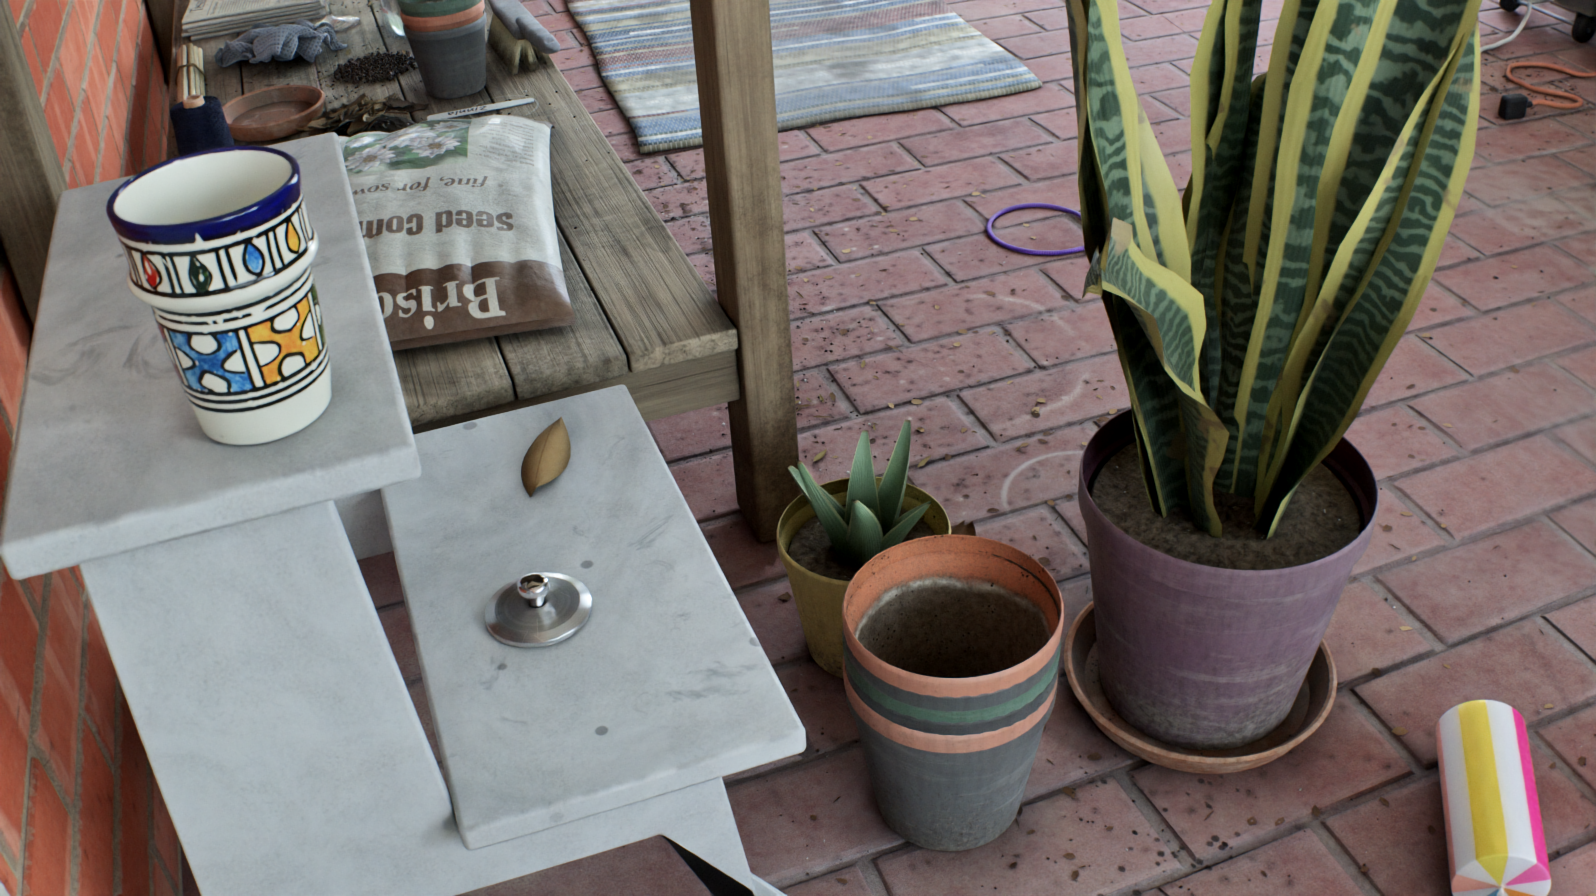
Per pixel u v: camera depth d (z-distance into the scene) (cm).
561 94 168.1
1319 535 102.2
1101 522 101.3
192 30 196.2
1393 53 80.9
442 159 138.8
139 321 73.7
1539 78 221.5
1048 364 157.8
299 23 186.4
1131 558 99.5
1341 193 87.3
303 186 86.5
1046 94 221.4
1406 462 139.8
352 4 204.1
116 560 62.7
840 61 235.7
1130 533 103.9
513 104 165.7
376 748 73.9
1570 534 129.3
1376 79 82.1
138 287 58.8
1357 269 87.7
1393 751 109.3
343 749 73.2
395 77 177.2
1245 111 98.7
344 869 77.8
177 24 203.5
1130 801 107.3
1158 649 103.9
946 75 227.5
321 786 74.0
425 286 123.4
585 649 87.9
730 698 83.9
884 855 104.6
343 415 65.1
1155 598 100.6
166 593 64.6
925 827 102.5
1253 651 101.2
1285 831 104.1
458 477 103.3
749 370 123.6
